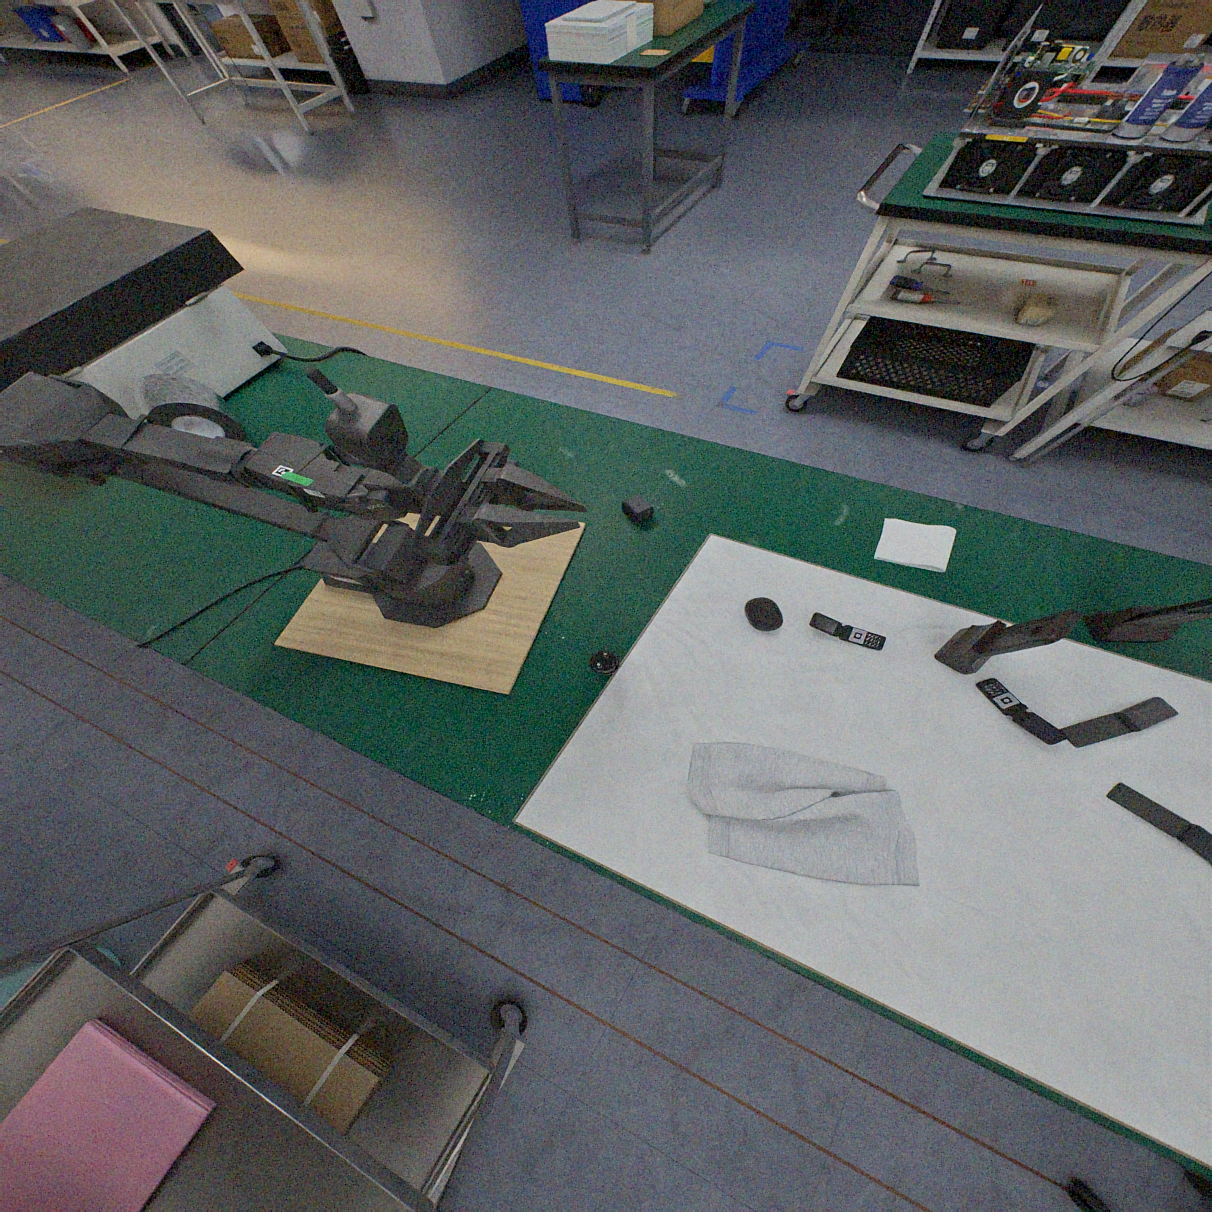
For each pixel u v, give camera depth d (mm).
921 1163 889
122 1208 608
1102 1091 390
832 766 515
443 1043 868
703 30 1898
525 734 559
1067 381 1314
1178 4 2750
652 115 1904
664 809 511
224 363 852
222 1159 636
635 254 2462
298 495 364
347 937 1116
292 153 3384
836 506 688
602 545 681
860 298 1387
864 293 1397
